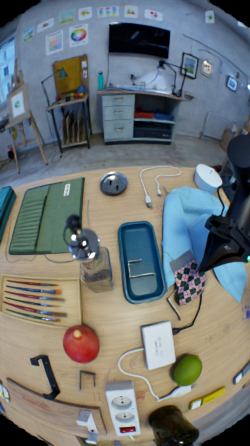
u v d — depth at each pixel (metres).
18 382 0.102
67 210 0.378
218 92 1.515
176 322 0.236
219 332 0.208
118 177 0.448
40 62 0.907
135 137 1.931
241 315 0.217
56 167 1.690
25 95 0.961
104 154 1.828
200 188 0.445
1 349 0.143
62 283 0.272
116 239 0.339
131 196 0.413
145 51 1.064
